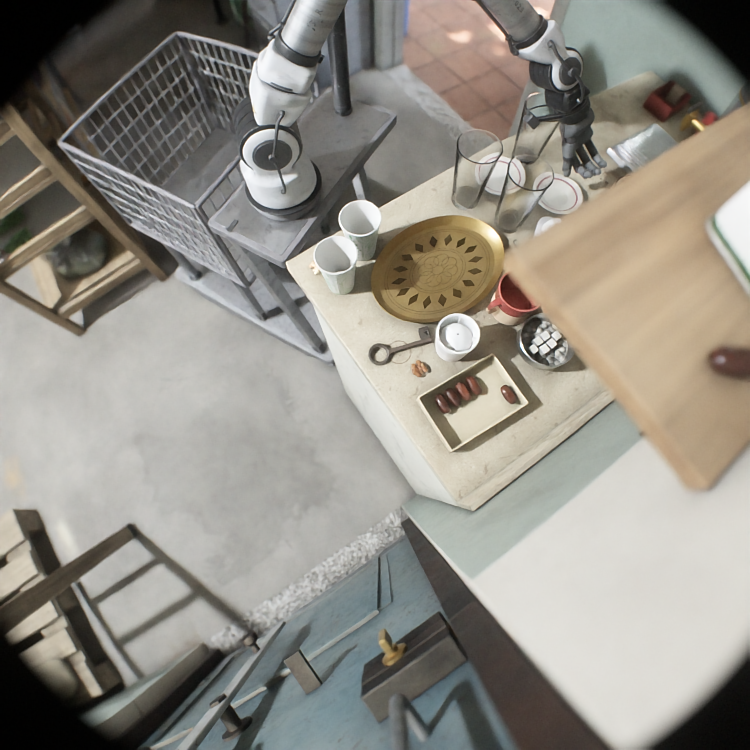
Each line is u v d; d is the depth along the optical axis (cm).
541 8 243.3
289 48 57.6
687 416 22.7
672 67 97.6
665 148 92.7
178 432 162.8
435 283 82.1
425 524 80.2
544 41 56.0
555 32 55.4
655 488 27.4
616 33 104.7
